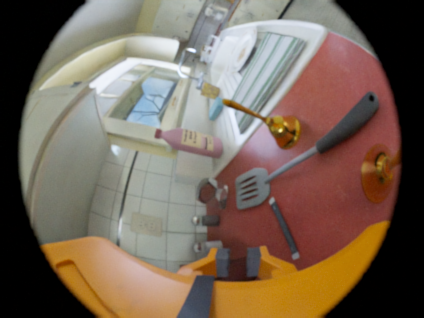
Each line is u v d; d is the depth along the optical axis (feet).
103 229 0.816
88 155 0.843
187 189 1.574
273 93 0.748
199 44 6.369
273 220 0.551
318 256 0.227
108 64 2.514
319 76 0.358
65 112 0.396
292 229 0.420
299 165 0.484
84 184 0.773
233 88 1.463
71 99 0.431
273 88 0.714
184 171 1.463
